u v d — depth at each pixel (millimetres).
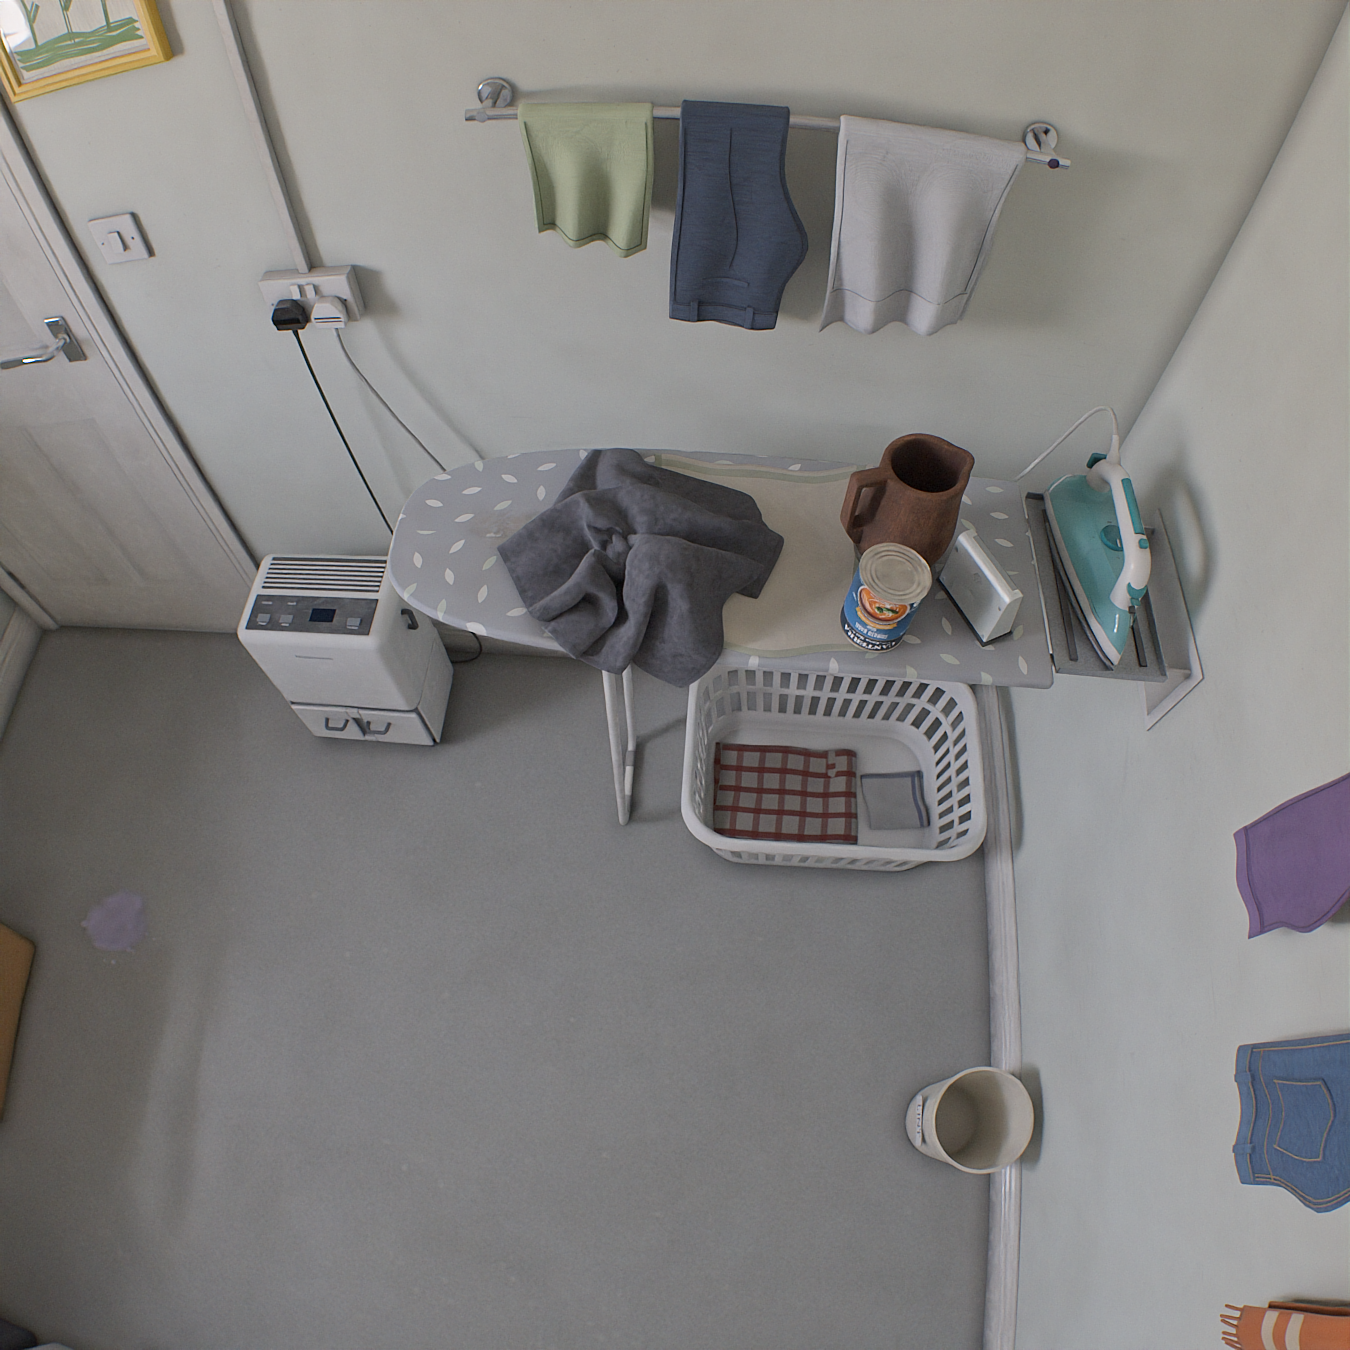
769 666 1064
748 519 1140
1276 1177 669
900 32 759
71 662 2049
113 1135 1517
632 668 2061
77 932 1720
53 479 1528
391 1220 1489
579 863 1843
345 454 1472
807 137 899
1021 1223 1384
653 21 774
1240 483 960
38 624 2069
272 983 1699
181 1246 1423
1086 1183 1178
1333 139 675
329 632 1511
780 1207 1525
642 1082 1637
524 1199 1523
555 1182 1541
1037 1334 1205
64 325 1152
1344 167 669
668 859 1851
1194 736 1065
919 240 934
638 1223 1508
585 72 836
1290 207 783
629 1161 1564
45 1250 1376
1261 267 865
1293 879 744
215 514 1615
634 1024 1690
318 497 1586
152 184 939
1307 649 823
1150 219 921
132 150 884
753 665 1064
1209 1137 886
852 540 1064
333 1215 1485
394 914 1780
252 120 857
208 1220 1456
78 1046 1600
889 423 1332
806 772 1933
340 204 1001
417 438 1432
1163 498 1168
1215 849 988
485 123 899
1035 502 1199
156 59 755
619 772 1603
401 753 1951
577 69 833
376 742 1962
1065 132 837
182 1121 1548
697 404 1332
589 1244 1486
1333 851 686
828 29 767
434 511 1156
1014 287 1062
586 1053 1661
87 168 897
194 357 1247
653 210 1013
